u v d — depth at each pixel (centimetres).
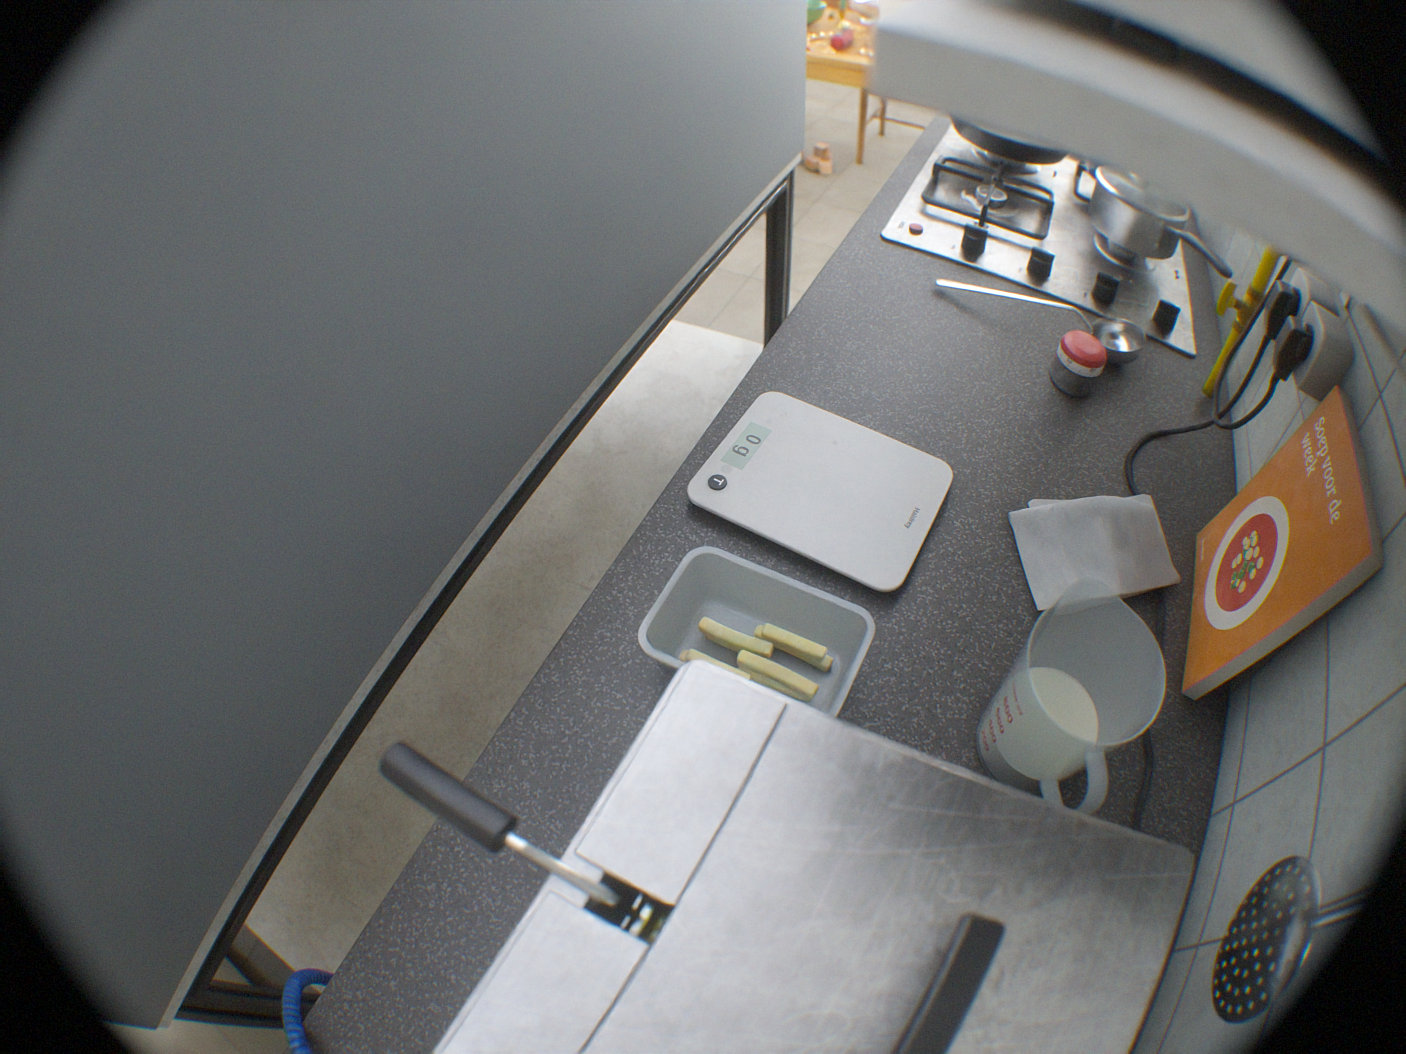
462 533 78.4
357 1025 39.5
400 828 113.0
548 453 95.0
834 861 30.4
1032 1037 23.3
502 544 150.6
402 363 60.3
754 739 34.5
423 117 49.8
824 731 34.5
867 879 29.7
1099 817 47.7
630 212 86.6
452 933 45.4
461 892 47.5
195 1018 48.7
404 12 41.9
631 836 31.7
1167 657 55.7
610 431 168.8
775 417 73.4
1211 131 10.5
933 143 120.5
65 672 33.4
